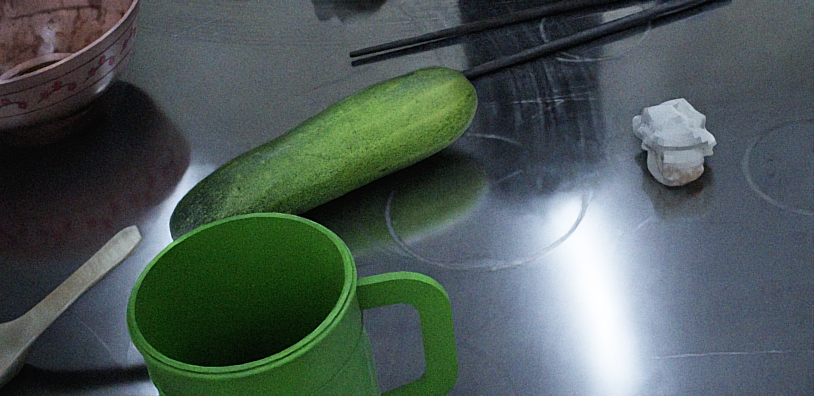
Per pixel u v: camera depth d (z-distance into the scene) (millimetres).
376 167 632
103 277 609
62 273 613
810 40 727
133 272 610
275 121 704
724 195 623
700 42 734
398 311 576
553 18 767
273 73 744
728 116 675
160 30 795
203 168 674
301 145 618
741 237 598
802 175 631
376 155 628
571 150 662
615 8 771
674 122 630
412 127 632
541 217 621
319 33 775
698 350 543
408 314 574
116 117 720
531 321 565
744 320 555
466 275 592
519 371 541
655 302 568
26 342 556
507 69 727
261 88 732
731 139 659
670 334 551
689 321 557
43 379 555
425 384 492
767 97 686
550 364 543
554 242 606
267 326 511
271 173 608
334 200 644
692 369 534
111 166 682
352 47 759
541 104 697
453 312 573
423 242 613
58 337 576
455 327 565
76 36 765
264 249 489
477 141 675
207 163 678
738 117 673
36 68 756
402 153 634
